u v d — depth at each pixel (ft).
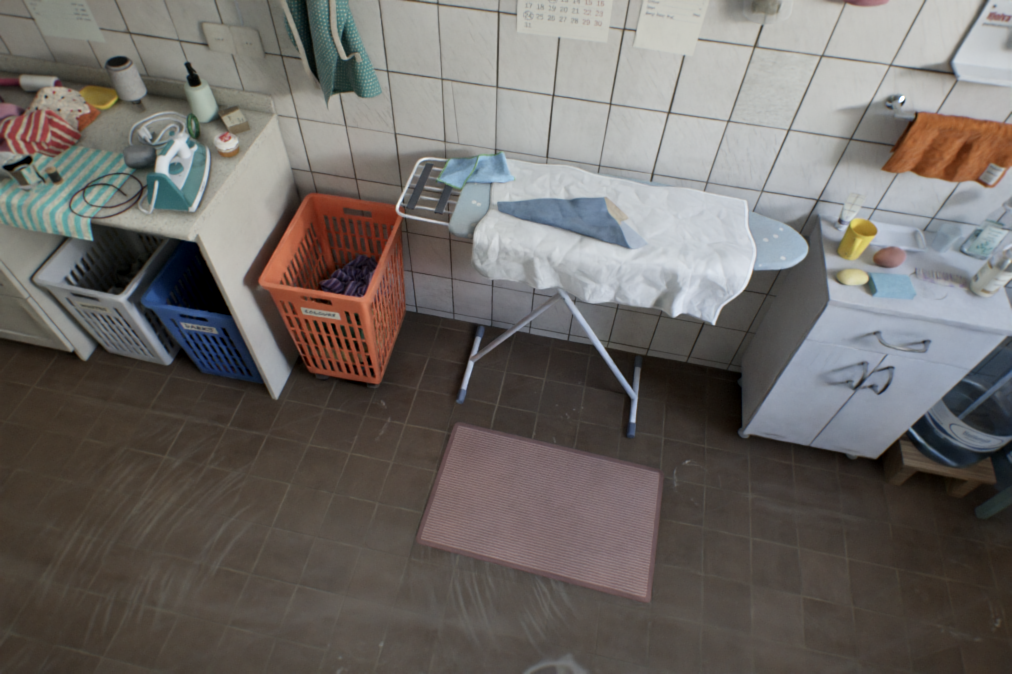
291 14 5.407
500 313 8.390
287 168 7.050
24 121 6.026
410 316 8.712
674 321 7.812
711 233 5.720
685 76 5.415
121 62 6.107
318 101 6.389
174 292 7.372
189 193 5.752
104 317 7.407
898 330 5.676
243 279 6.566
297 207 7.457
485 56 5.648
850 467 7.548
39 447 7.394
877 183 5.814
